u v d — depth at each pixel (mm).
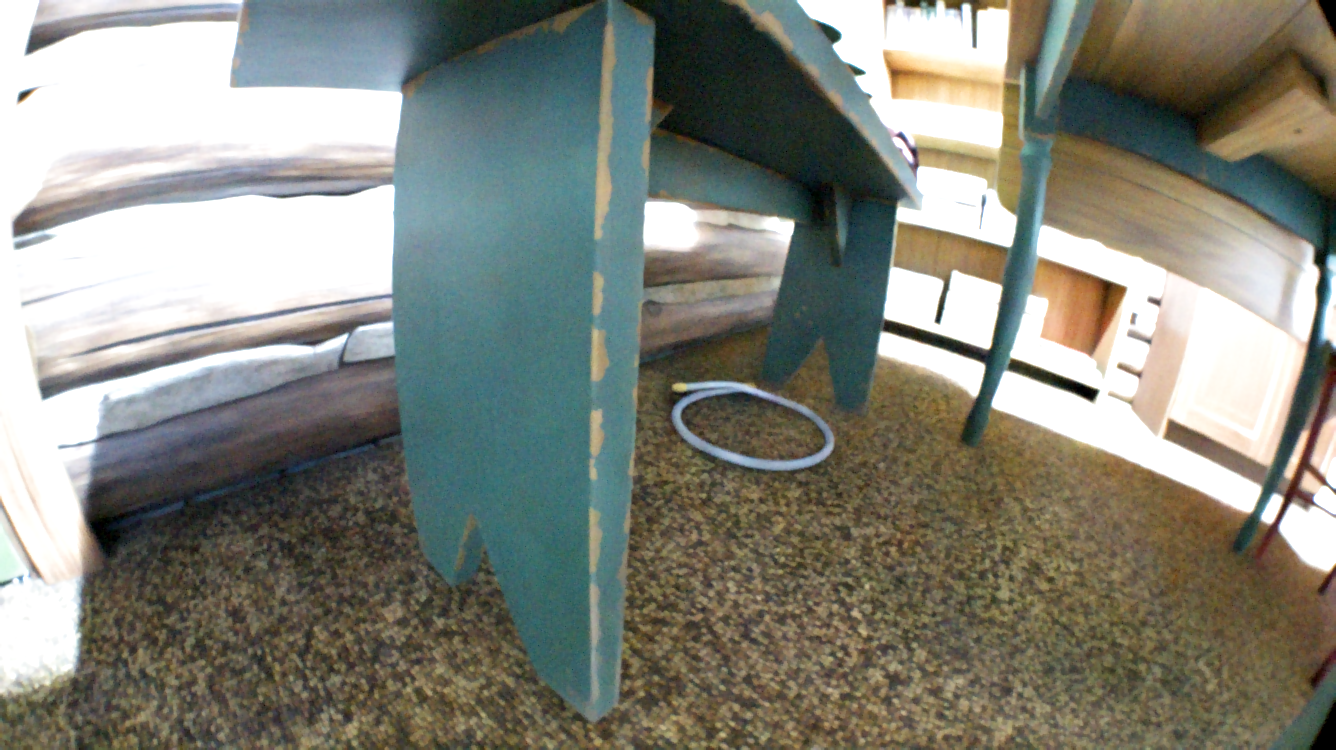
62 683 97
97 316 225
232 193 328
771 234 1241
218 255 323
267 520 379
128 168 216
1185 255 379
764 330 1349
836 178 555
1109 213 487
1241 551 246
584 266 163
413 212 249
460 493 284
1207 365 588
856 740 234
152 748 116
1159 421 761
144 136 216
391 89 250
